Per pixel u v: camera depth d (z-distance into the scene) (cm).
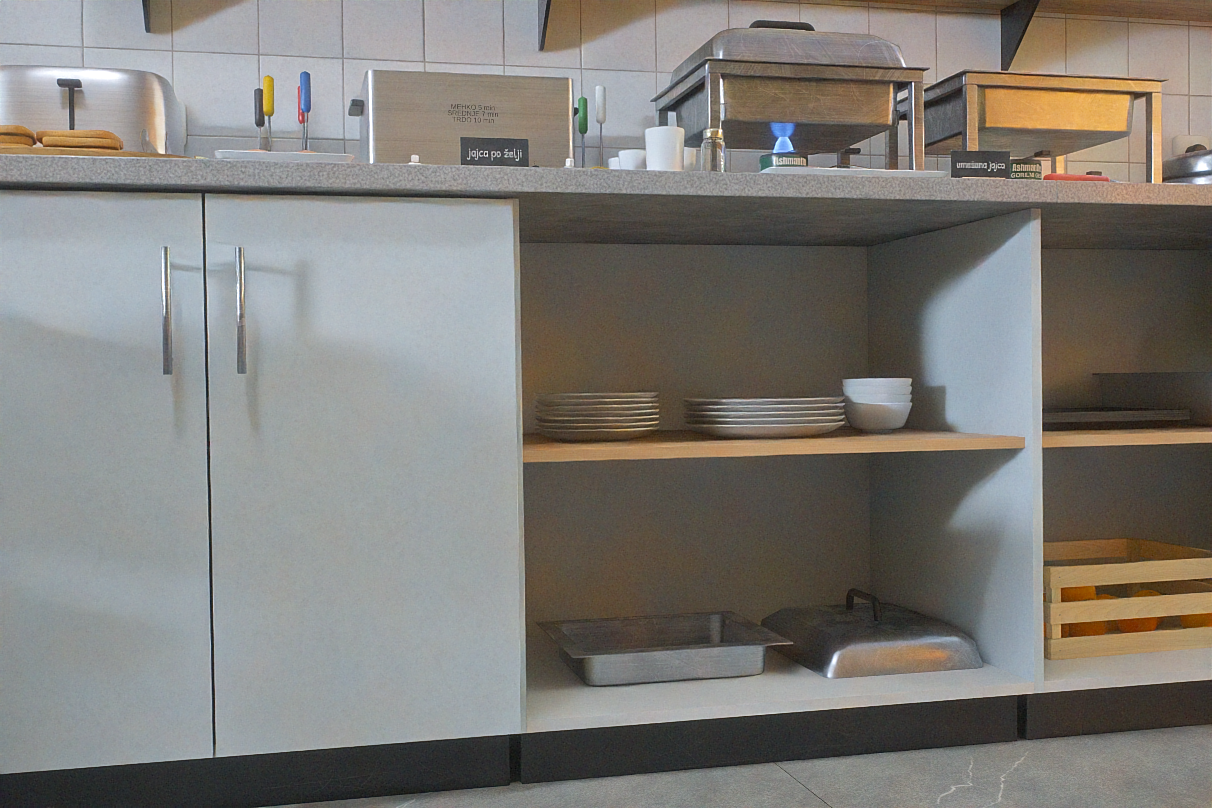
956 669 219.6
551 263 252.3
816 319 265.4
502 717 187.8
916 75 221.0
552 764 196.8
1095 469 281.0
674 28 257.3
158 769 183.5
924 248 243.6
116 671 175.4
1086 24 278.8
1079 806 182.5
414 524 184.4
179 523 177.0
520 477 189.9
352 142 243.1
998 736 214.4
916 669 217.9
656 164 196.0
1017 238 212.5
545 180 184.0
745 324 261.8
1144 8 274.4
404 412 183.8
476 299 186.0
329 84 241.9
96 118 199.8
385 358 183.1
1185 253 285.4
